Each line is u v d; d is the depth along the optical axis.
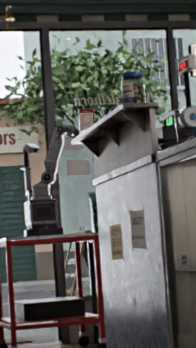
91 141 4.082
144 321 3.451
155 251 3.258
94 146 4.082
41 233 5.248
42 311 5.125
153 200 3.252
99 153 4.060
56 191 5.968
